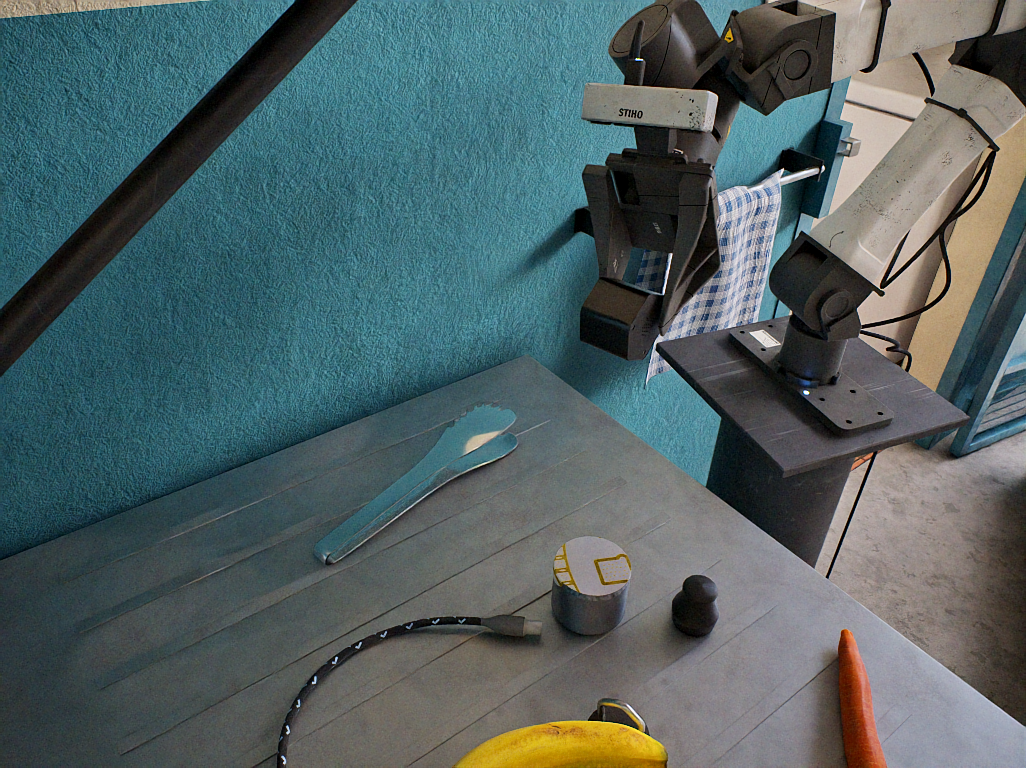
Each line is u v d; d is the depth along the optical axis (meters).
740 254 1.019
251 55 0.150
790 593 0.653
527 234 0.877
